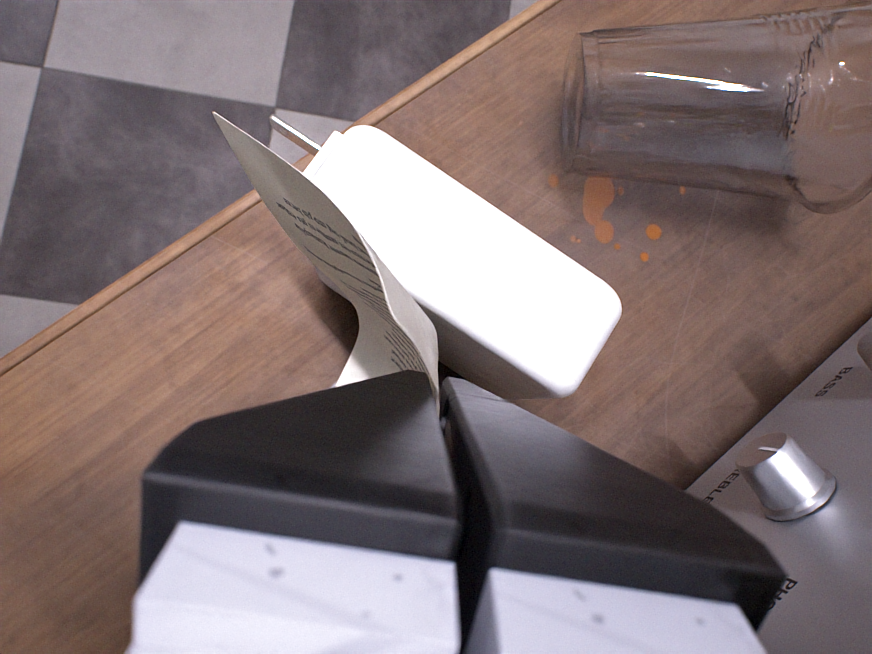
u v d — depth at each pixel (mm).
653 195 225
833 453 160
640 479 67
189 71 1130
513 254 132
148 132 1107
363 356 200
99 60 1113
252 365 201
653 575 50
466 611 54
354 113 1156
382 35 1183
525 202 219
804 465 147
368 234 129
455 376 208
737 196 229
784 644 117
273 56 1152
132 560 189
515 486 56
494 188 219
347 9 1182
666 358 218
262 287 205
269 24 1160
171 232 1088
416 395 88
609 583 51
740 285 225
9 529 186
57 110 1093
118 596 187
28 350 193
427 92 220
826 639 111
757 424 204
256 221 207
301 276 207
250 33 1153
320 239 128
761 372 221
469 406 87
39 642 183
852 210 234
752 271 226
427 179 132
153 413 195
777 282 227
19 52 1098
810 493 146
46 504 188
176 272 202
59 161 1082
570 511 53
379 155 132
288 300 205
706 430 216
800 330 225
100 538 189
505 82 224
